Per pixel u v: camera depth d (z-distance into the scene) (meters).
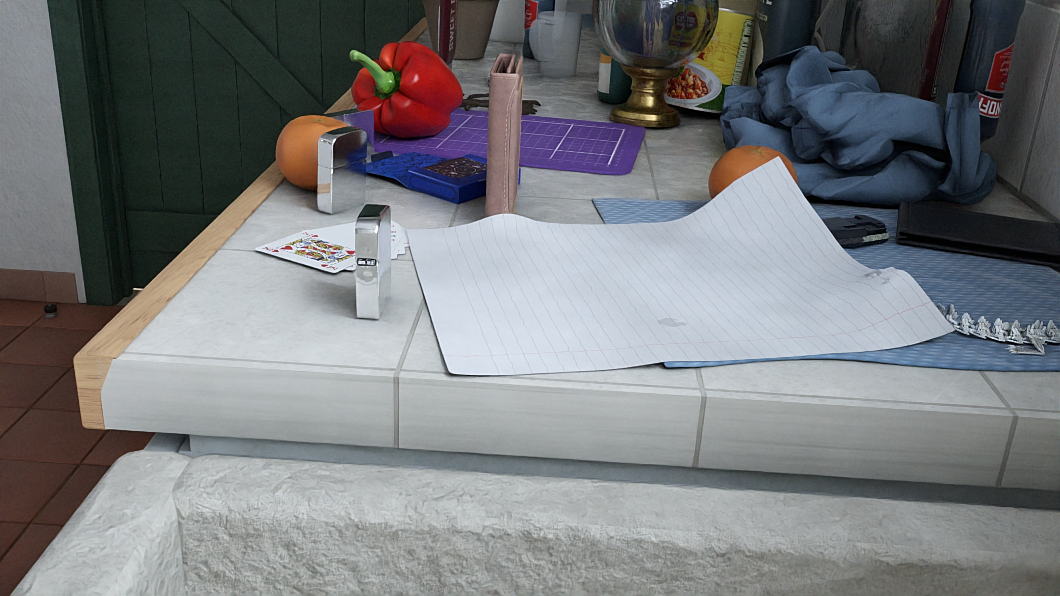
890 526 0.476
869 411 0.498
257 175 2.685
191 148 2.665
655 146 0.945
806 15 0.997
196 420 0.517
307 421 0.514
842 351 0.548
